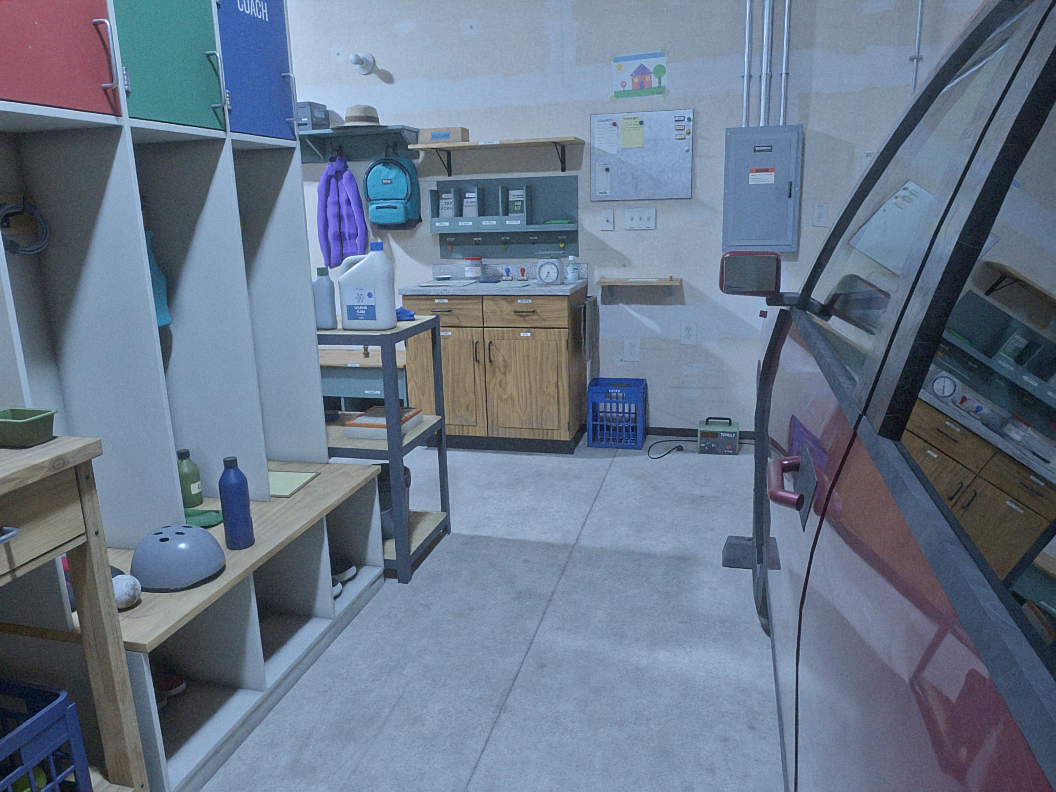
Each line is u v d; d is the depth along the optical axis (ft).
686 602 8.392
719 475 12.278
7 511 4.141
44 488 4.369
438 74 13.917
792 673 3.335
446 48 13.770
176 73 6.133
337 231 14.705
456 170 14.259
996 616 1.455
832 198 12.778
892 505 2.201
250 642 6.499
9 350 4.819
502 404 13.304
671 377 14.180
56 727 4.760
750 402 13.927
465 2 13.496
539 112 13.633
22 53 4.779
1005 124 2.341
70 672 5.377
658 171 13.332
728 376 13.915
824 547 2.826
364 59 14.031
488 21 13.477
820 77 12.392
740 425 14.073
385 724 6.525
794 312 5.618
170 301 7.339
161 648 6.775
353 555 8.934
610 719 6.509
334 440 9.052
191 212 7.051
